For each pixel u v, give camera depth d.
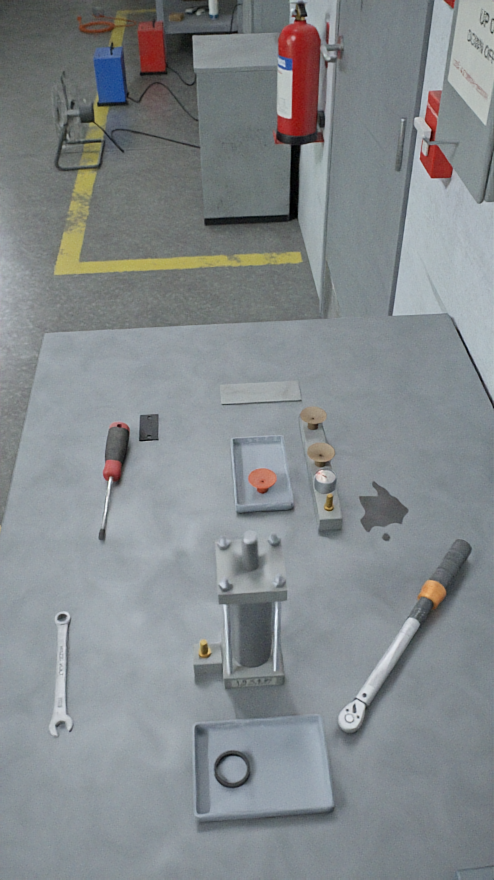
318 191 2.955
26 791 0.773
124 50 5.764
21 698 0.850
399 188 1.699
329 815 0.752
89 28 6.264
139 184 3.956
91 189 3.922
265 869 0.715
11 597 0.953
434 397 1.229
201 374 1.283
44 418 1.206
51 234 3.565
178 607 0.938
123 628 0.917
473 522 1.032
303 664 0.877
